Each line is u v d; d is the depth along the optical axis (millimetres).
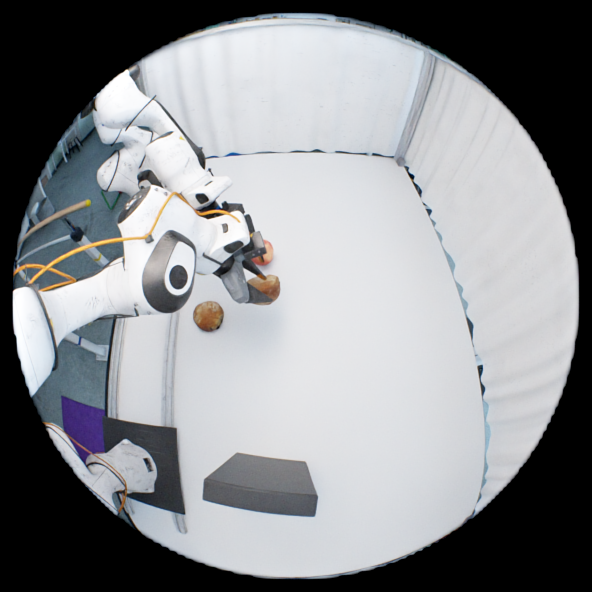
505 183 546
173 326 744
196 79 746
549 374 387
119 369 692
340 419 673
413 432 652
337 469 608
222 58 673
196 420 655
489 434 1288
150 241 273
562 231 321
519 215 508
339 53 677
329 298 835
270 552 467
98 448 1159
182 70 673
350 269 886
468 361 747
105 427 577
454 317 817
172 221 304
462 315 822
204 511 527
